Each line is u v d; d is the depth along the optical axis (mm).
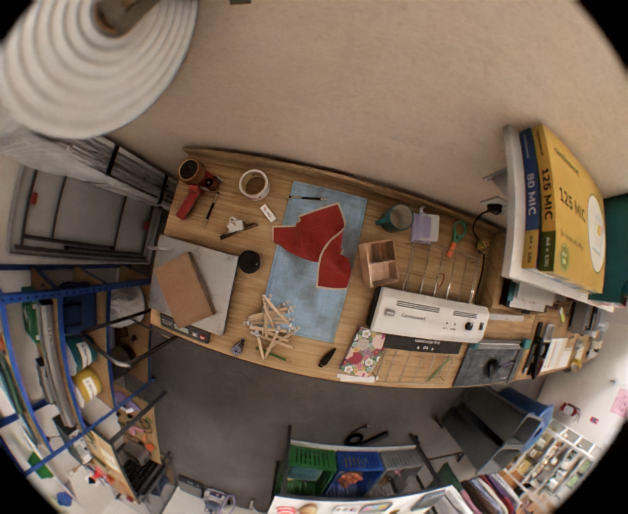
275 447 1492
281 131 543
